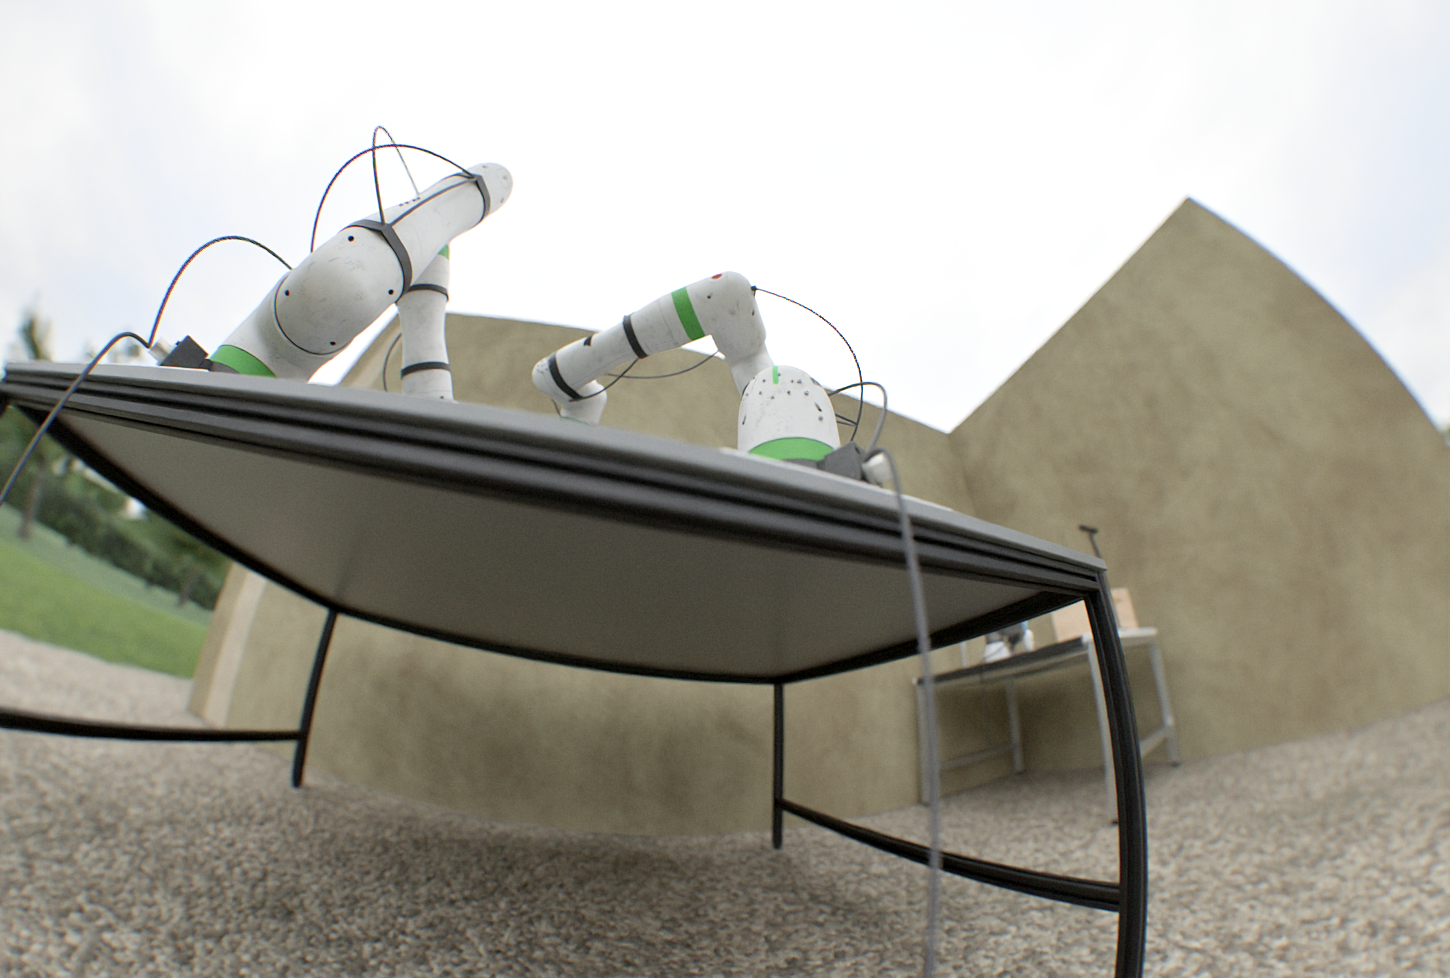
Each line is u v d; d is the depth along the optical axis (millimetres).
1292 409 671
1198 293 1060
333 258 236
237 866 239
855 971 424
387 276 306
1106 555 1706
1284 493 732
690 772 1457
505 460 241
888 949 477
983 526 357
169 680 784
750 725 1631
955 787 1739
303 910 257
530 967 377
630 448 258
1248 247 705
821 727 1717
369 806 809
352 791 861
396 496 311
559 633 873
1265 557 809
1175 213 1054
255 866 273
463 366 2002
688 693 1620
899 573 450
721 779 1478
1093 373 1838
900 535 330
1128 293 1507
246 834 335
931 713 193
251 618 994
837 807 1541
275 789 588
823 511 302
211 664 808
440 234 380
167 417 124
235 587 998
